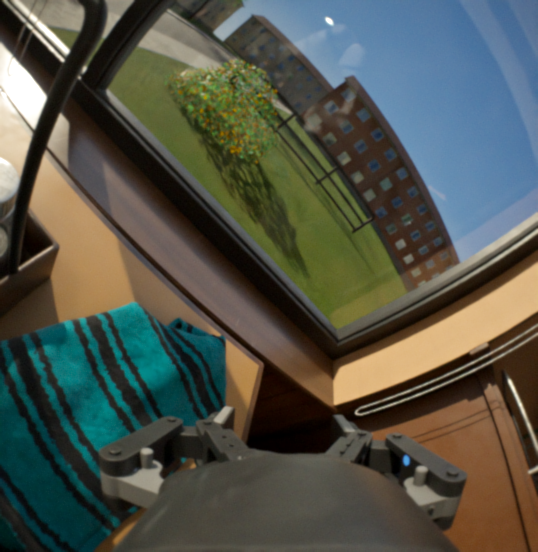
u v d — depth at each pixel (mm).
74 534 77
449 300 616
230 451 77
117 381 160
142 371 179
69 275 182
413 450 88
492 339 477
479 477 327
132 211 460
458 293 599
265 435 885
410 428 546
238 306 581
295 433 838
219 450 80
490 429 387
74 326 152
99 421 136
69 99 421
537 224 458
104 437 131
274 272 671
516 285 483
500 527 212
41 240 141
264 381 653
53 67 374
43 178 189
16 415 89
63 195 205
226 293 572
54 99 53
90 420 132
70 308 170
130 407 157
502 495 259
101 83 431
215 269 584
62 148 366
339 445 91
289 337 682
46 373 116
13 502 60
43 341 125
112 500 58
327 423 761
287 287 690
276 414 762
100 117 463
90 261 205
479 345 478
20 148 171
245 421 255
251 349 546
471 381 509
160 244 482
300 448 733
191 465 179
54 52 350
